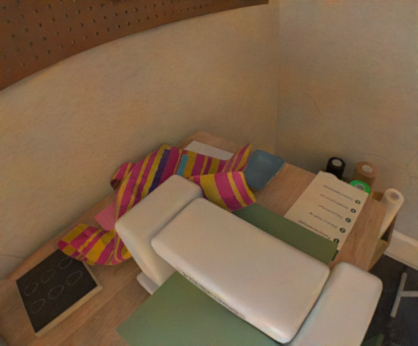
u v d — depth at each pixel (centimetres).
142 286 38.8
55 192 48.5
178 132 72.9
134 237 27.2
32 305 34.3
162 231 27.4
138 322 28.7
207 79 73.6
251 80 93.2
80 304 35.9
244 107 96.6
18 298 36.6
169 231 27.3
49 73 38.5
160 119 65.4
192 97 71.7
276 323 18.6
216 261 23.9
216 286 22.0
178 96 67.2
